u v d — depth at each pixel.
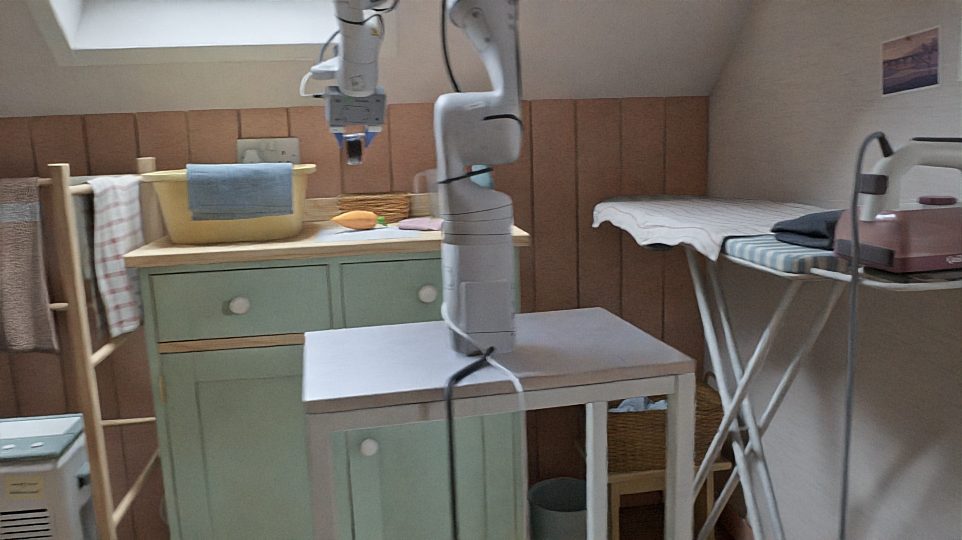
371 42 1.293
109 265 1.366
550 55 1.810
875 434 1.397
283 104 1.839
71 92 1.720
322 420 0.815
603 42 1.795
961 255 0.832
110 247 1.371
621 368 0.885
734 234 1.143
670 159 2.014
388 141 1.901
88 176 1.719
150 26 1.663
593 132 1.971
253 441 1.527
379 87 1.394
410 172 1.919
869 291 1.393
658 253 2.054
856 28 1.382
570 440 2.108
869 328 1.399
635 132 1.987
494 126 0.908
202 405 1.500
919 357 1.270
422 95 1.872
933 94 1.201
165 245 1.514
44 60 1.633
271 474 1.544
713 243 1.133
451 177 0.922
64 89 1.710
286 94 1.812
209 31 1.670
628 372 0.887
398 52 1.744
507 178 1.958
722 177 1.956
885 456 1.372
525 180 1.966
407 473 1.587
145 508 1.965
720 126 1.949
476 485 1.615
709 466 1.531
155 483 1.957
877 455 1.394
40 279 1.724
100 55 1.631
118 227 1.389
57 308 1.756
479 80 1.852
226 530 1.550
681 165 2.022
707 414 1.828
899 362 1.321
